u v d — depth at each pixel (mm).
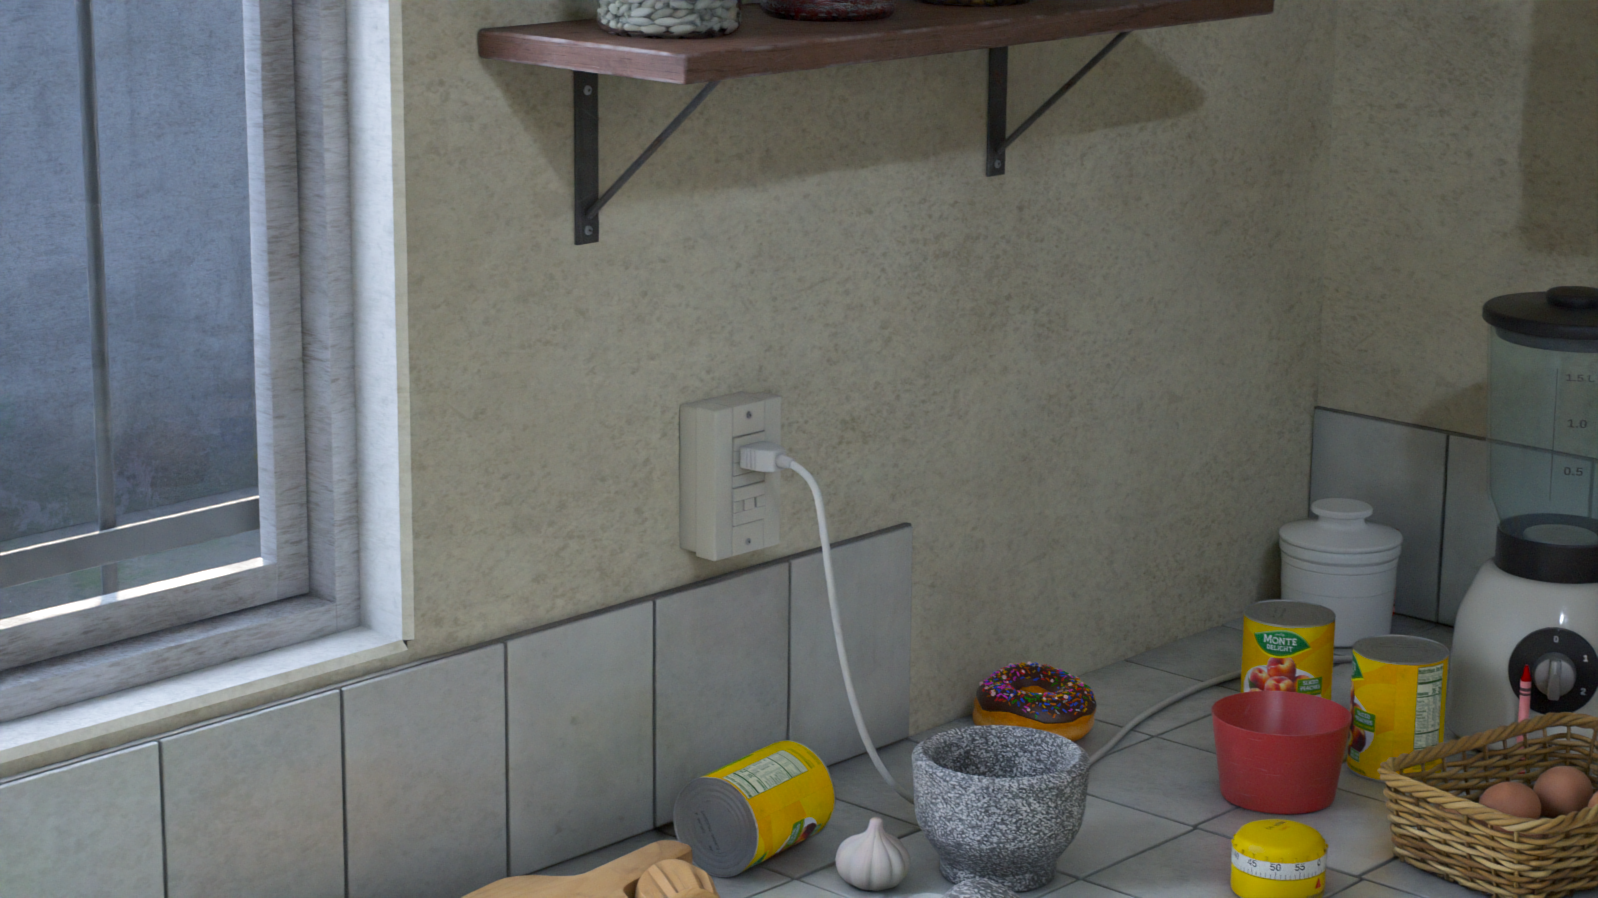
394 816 2169
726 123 2315
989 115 2534
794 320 2407
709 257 2325
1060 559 2716
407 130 2089
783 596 2434
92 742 1982
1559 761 2438
